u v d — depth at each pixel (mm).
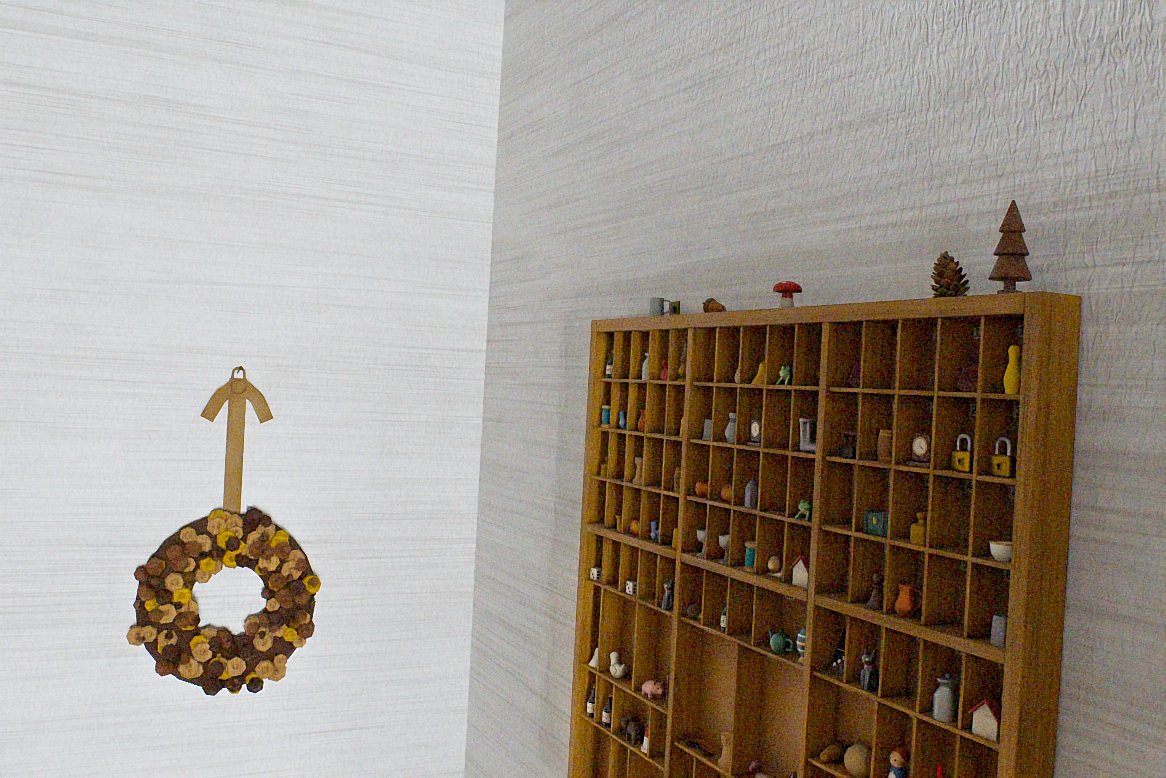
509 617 1685
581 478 1483
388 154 1744
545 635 1563
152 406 1588
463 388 1813
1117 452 739
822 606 948
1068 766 761
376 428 1746
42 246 1514
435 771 1806
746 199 1159
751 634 1092
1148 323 722
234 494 1632
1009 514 811
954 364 849
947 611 852
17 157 1496
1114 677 732
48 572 1527
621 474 1336
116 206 1558
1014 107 835
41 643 1525
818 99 1056
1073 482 771
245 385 1626
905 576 889
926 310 850
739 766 1069
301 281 1685
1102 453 750
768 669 1071
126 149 1562
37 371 1515
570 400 1526
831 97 1038
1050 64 805
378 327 1744
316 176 1691
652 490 1228
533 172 1683
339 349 1715
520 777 1620
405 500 1771
